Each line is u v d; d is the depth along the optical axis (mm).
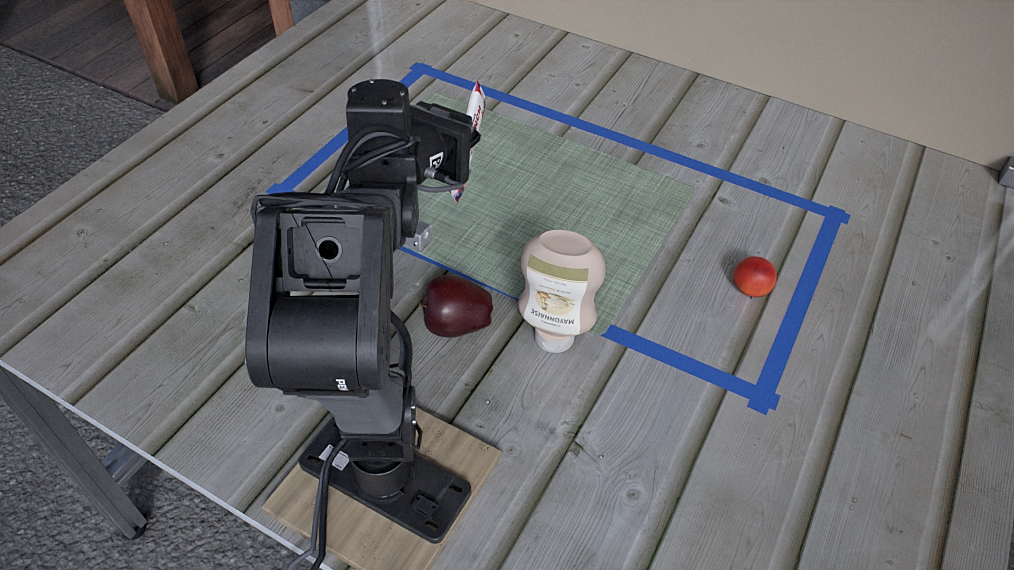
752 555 810
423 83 1369
